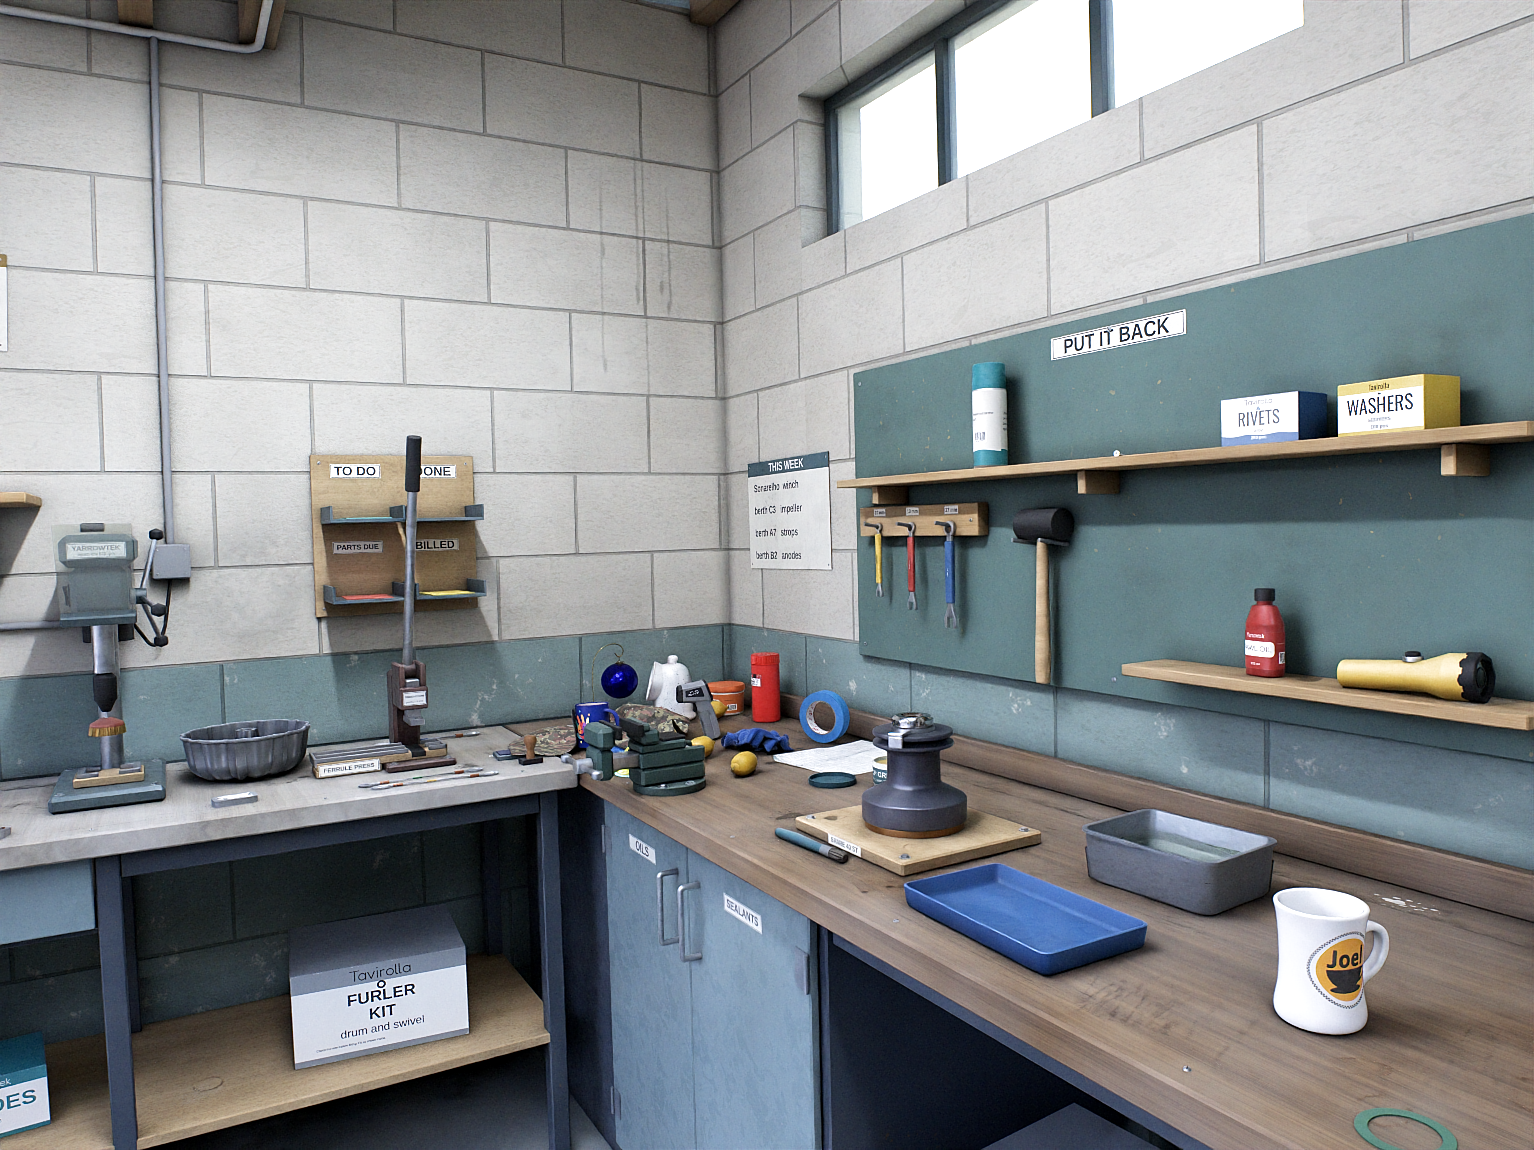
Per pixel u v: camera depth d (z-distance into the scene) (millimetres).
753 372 2972
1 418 2237
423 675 2362
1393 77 1408
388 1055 2219
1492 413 1301
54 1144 1891
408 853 2691
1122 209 1821
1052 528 1894
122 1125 1894
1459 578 1344
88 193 2308
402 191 2652
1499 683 1306
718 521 3126
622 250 2956
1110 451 1840
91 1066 2179
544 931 2305
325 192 2559
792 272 2770
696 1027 1898
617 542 2966
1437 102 1360
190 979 2441
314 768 2258
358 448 2612
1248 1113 890
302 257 2537
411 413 2675
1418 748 1418
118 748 2209
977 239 2146
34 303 2262
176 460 2409
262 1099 2046
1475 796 1356
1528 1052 969
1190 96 1690
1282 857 1560
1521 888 1283
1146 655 1789
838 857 1591
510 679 2818
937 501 2257
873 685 2526
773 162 2832
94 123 2310
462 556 2736
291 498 2536
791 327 2786
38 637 2279
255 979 2512
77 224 2299
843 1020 1560
